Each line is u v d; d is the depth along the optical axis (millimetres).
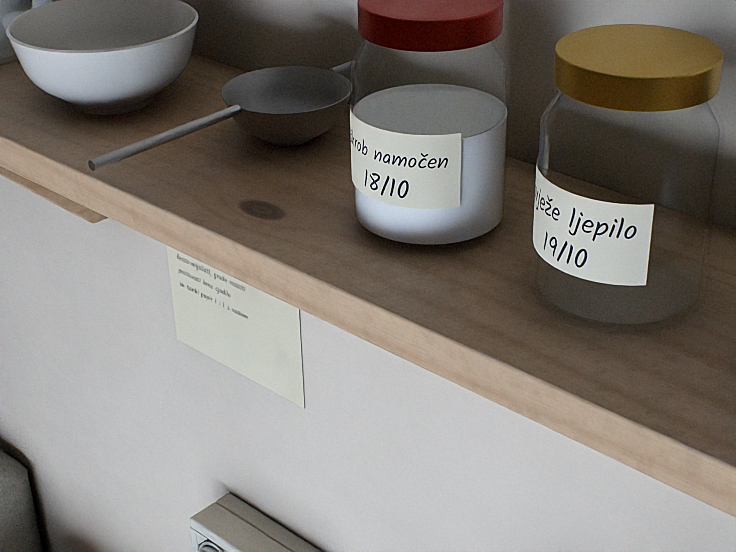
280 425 951
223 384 985
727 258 578
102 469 1197
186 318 984
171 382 1041
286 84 733
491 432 785
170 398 1053
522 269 573
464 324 531
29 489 1310
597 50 497
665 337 519
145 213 648
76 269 1081
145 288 1012
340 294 561
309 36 762
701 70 475
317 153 694
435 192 569
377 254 589
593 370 499
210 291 946
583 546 766
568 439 740
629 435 471
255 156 693
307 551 975
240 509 1021
